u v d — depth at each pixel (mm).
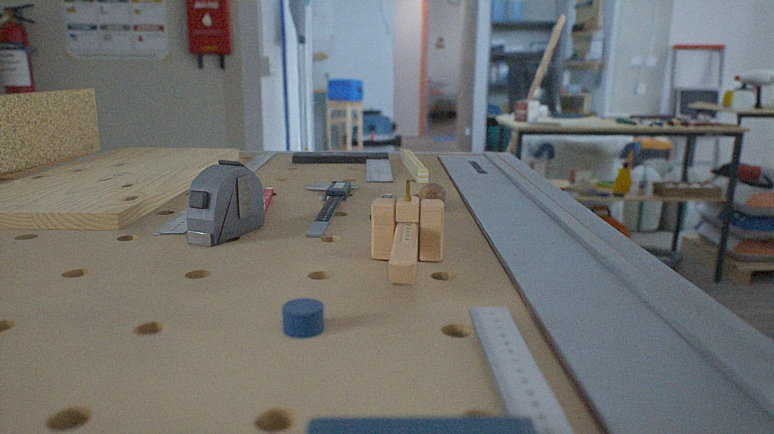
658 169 4026
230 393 293
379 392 295
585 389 292
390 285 438
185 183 751
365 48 6153
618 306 392
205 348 339
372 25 6096
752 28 5049
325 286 435
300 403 285
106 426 266
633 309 387
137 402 285
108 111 2480
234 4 2374
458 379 308
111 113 2482
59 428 279
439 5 12882
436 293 423
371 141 5840
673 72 5058
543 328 362
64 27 2394
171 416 274
